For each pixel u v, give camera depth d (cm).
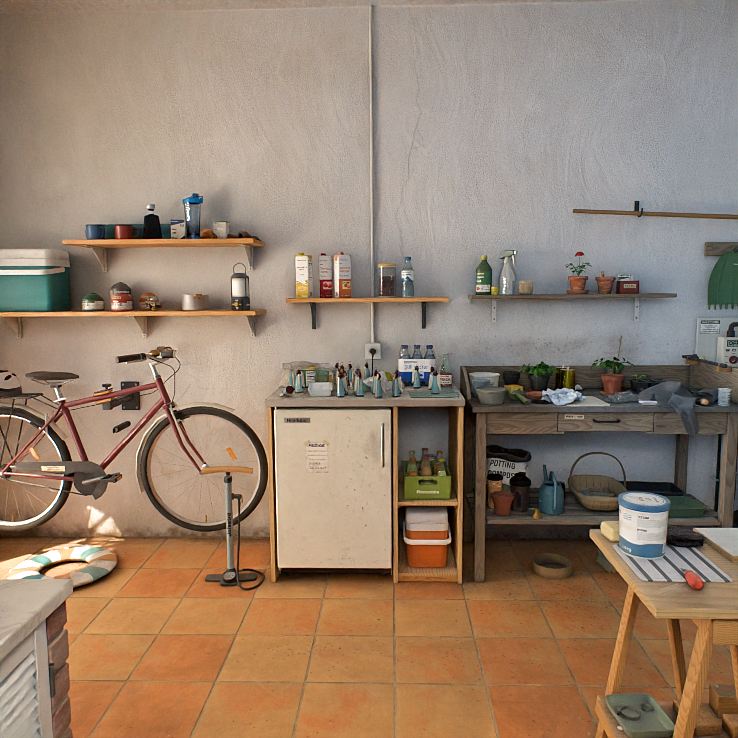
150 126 352.3
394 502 312.1
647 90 341.8
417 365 343.0
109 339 367.1
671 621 175.4
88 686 236.9
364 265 357.4
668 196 348.0
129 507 378.4
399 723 215.0
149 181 355.7
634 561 157.1
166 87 349.6
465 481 362.1
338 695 229.9
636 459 365.6
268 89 348.0
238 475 374.1
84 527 380.6
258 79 347.4
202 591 310.2
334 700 227.2
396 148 349.6
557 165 347.9
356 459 309.6
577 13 338.6
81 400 335.3
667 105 342.3
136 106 351.3
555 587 311.7
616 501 315.3
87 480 333.4
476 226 353.1
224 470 315.5
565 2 337.9
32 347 368.7
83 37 347.9
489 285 346.7
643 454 365.1
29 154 355.9
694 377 349.1
